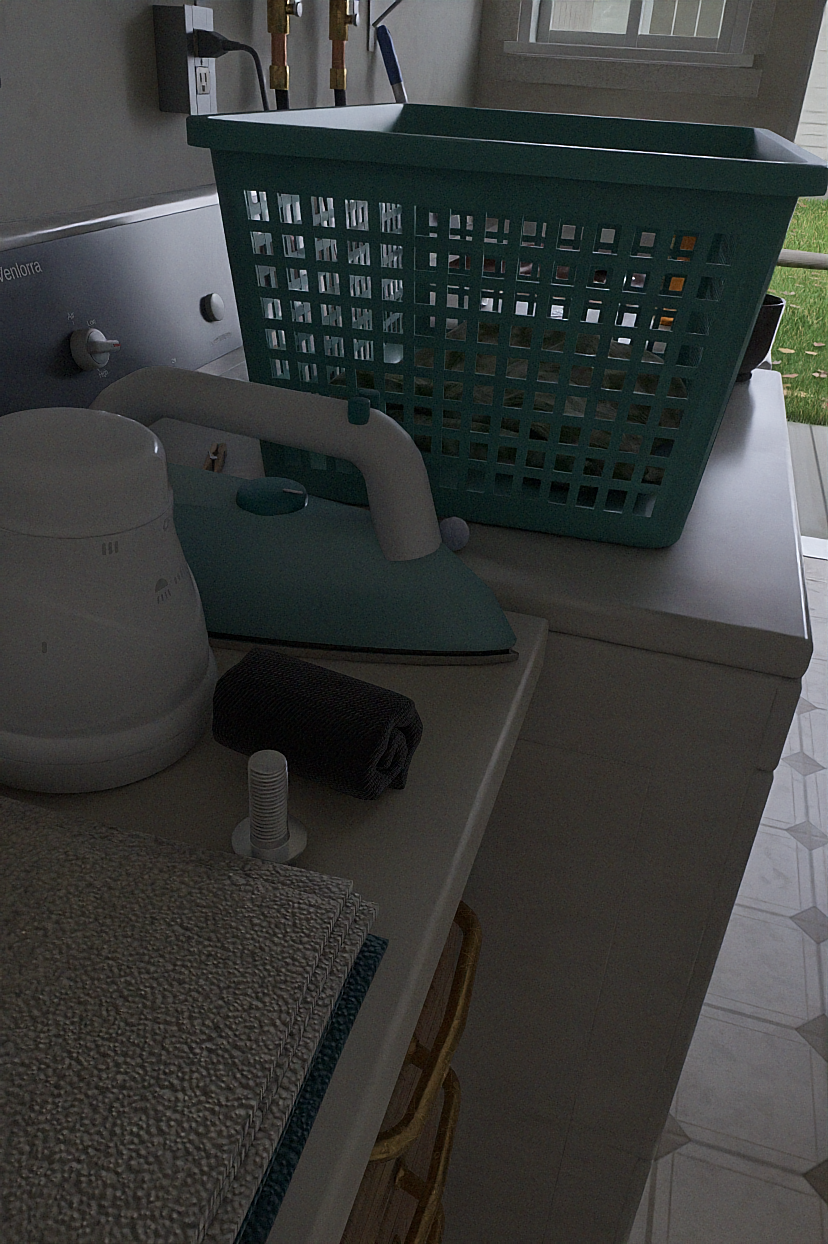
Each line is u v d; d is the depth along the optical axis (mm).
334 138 573
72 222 807
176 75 1147
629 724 654
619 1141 867
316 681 435
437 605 538
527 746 687
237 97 1347
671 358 609
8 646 403
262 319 663
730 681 616
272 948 323
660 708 641
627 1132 858
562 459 745
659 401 626
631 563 673
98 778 431
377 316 641
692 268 575
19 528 386
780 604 631
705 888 702
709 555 691
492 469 684
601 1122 862
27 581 396
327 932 332
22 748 417
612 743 666
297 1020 310
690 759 653
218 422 526
